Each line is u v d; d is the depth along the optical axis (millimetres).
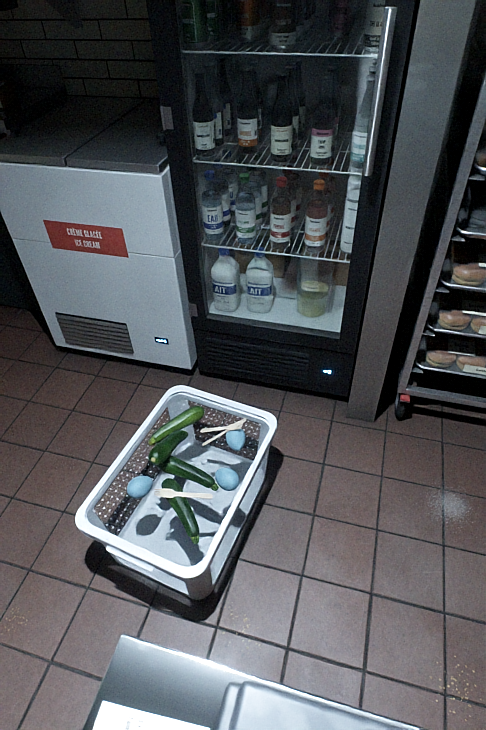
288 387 1936
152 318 1796
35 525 1540
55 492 1625
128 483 1369
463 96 1524
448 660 1225
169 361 1940
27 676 1233
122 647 461
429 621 1294
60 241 1658
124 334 1897
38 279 1821
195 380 1982
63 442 1777
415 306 1849
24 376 2036
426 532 1475
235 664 1238
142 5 1670
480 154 1237
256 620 1313
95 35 1780
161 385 1969
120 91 1900
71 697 1197
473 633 1268
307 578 1390
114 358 2096
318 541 1468
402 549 1440
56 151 1478
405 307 1991
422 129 1073
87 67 1870
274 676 1215
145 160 1396
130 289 1724
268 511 1547
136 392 1946
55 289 1834
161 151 1443
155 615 1331
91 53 1830
